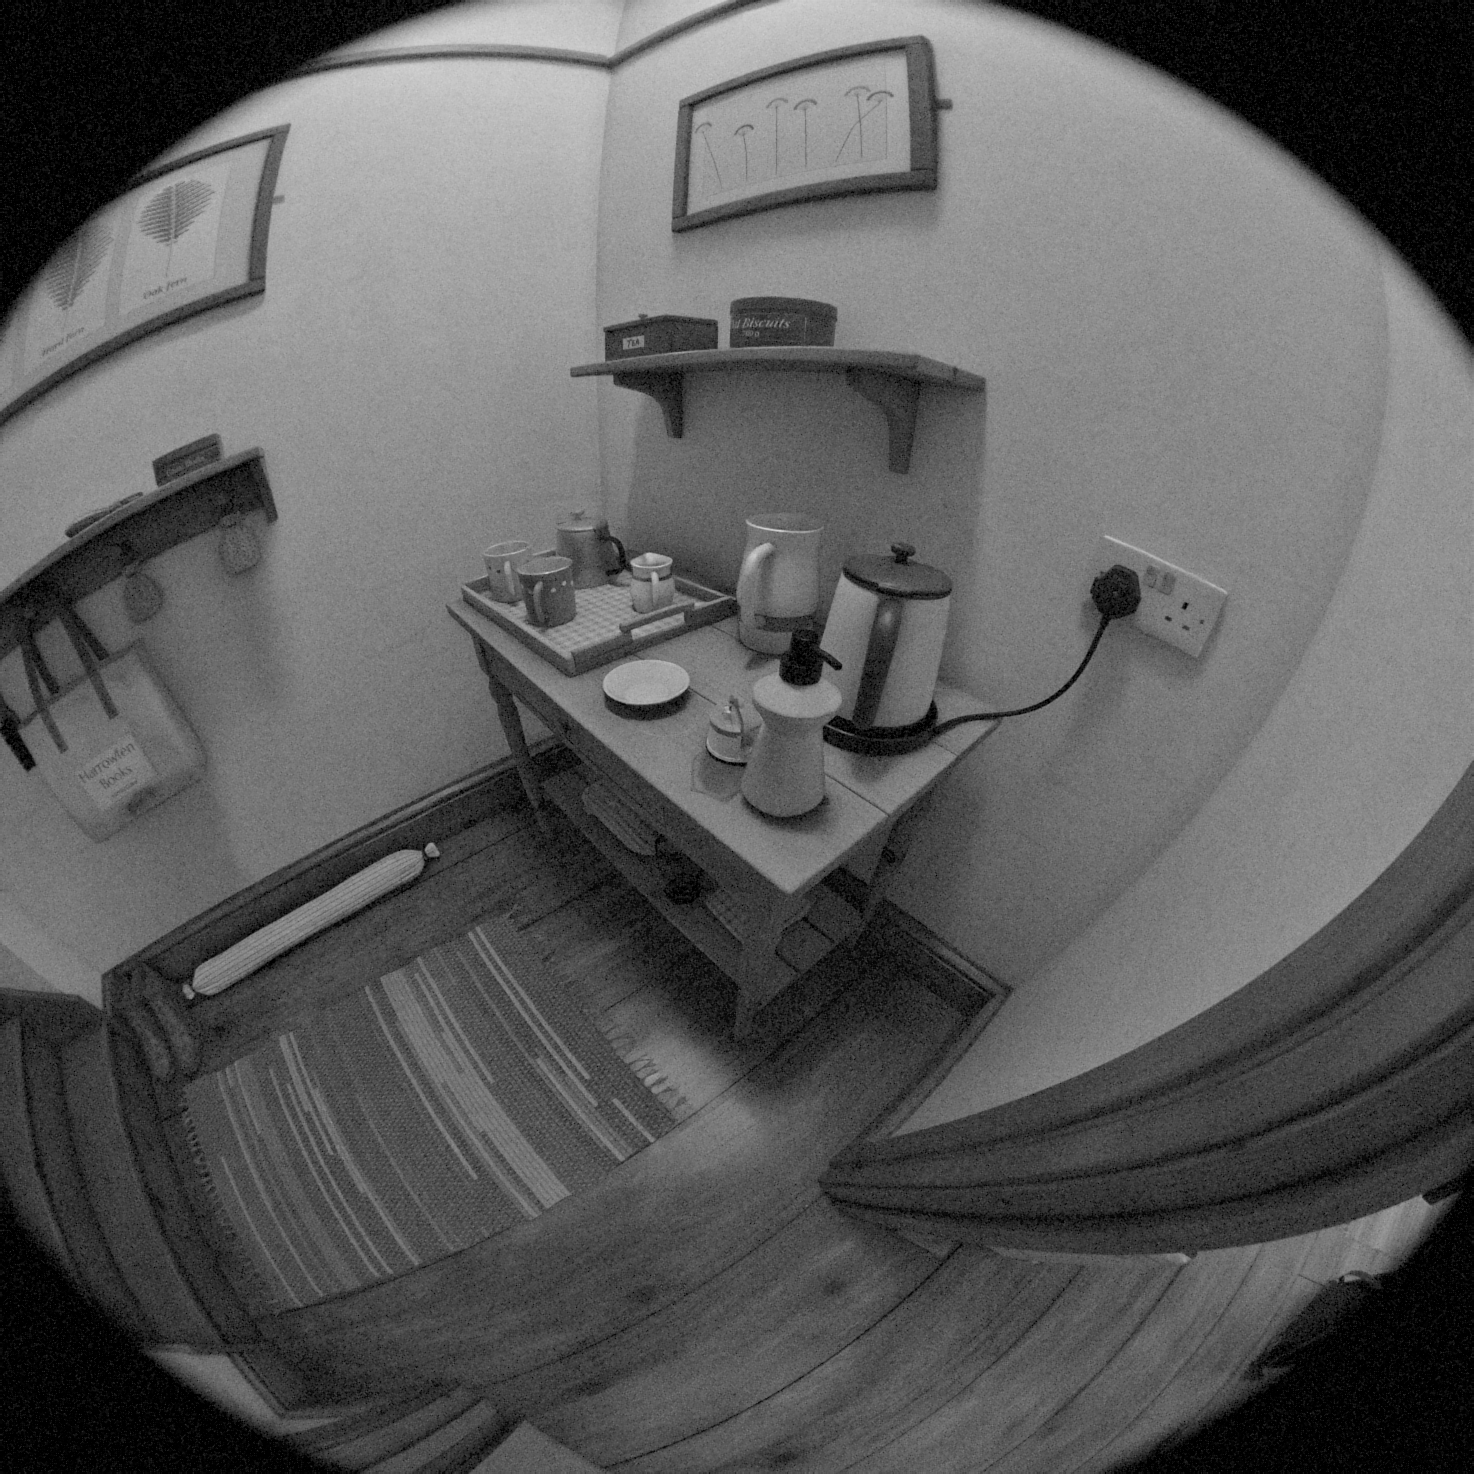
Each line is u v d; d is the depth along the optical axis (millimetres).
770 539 563
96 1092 345
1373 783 128
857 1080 844
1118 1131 164
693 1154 728
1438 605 79
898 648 455
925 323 409
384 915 1067
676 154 365
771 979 824
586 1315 451
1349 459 163
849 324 470
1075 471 404
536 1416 227
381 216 336
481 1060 830
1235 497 287
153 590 470
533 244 548
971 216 271
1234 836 309
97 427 240
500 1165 668
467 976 971
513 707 975
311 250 310
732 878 528
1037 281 289
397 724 1020
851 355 368
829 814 460
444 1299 419
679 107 273
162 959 723
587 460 965
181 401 346
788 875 407
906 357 335
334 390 540
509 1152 691
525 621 732
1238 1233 68
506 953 1025
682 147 349
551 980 988
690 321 531
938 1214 334
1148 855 533
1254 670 349
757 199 381
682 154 361
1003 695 614
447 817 1230
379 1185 578
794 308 402
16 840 350
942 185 254
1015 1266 491
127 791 520
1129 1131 155
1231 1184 85
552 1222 597
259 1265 317
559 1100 788
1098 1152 162
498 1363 324
